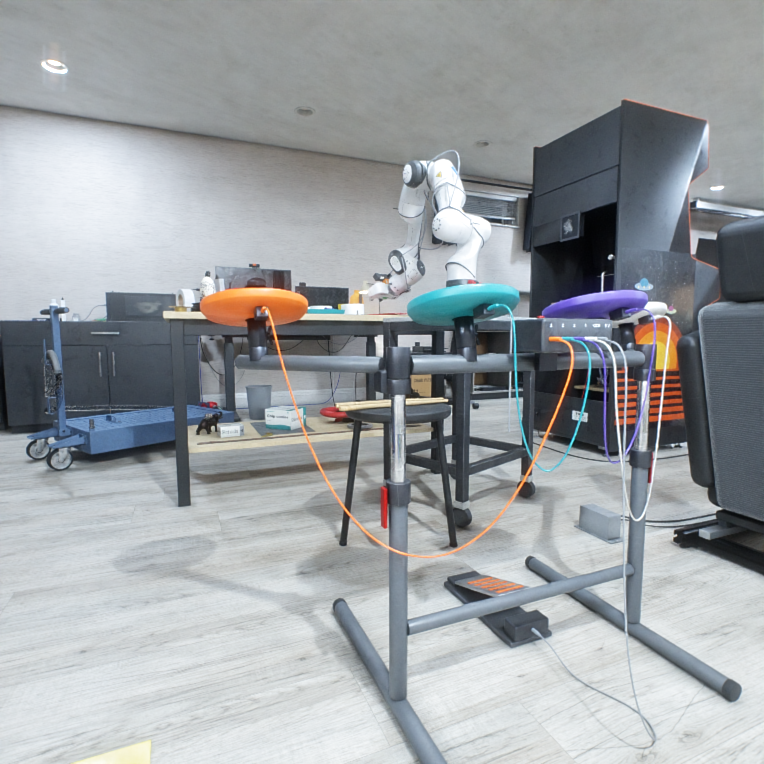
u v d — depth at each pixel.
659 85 3.295
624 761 0.736
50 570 1.345
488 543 1.514
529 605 1.164
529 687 0.892
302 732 0.792
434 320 0.843
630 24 2.649
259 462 2.500
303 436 2.078
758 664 0.953
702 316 1.283
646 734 0.786
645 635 1.005
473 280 1.769
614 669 0.940
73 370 3.325
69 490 2.049
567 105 3.577
